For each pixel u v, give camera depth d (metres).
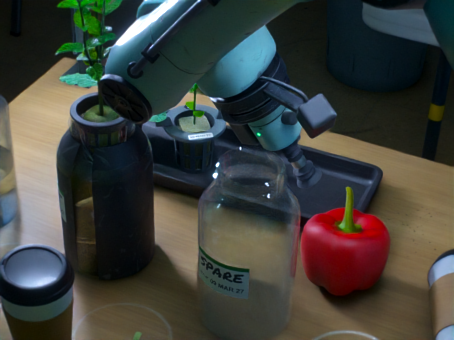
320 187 1.109
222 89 0.839
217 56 0.695
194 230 1.053
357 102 2.724
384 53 2.684
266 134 0.886
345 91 2.766
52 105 1.232
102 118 0.918
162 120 1.075
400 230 1.060
